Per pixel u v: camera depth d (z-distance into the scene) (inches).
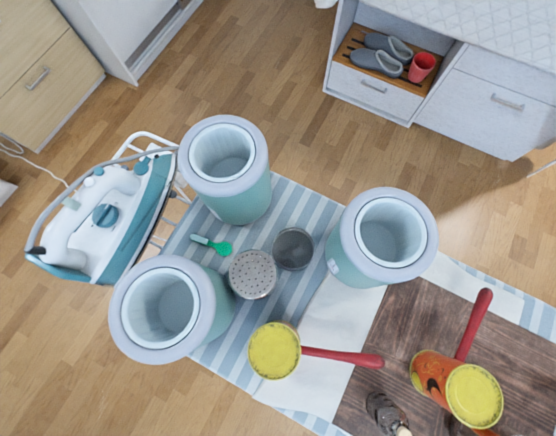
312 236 19.43
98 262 16.93
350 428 16.15
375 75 54.43
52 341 50.07
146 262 12.41
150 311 14.00
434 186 58.94
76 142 61.54
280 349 13.76
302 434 46.21
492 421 12.88
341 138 62.10
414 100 55.71
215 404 47.37
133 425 46.47
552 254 54.96
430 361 15.57
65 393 47.77
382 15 54.61
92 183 15.22
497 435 13.36
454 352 17.32
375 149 61.36
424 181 59.26
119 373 48.64
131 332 11.66
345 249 12.80
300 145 61.54
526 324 17.87
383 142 61.87
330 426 16.22
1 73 47.54
